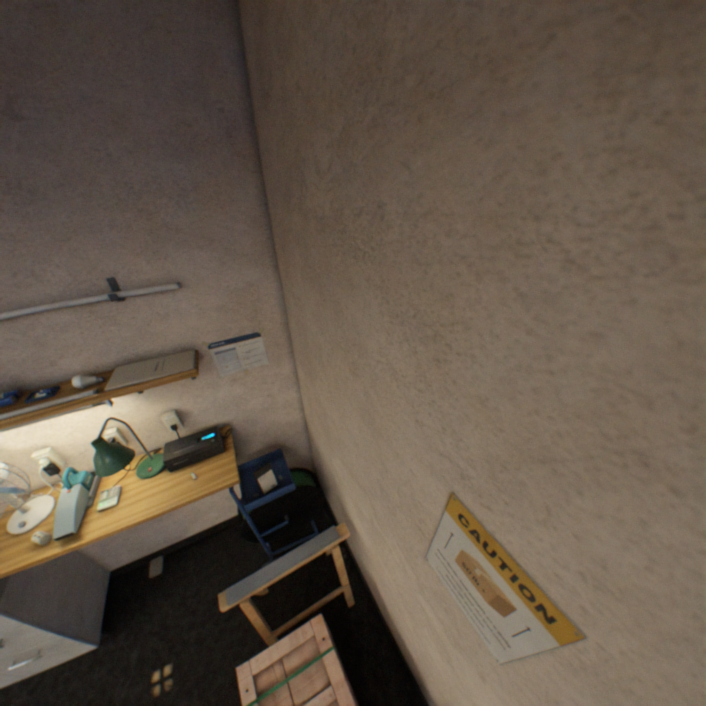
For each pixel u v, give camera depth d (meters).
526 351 0.271
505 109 0.217
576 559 0.277
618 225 0.176
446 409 0.419
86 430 1.144
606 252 0.188
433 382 0.429
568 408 0.247
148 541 1.657
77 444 1.150
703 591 0.175
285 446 1.884
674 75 0.127
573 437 0.249
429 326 0.399
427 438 0.493
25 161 0.682
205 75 0.800
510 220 0.246
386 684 1.254
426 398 0.460
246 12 0.696
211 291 1.150
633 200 0.165
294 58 0.525
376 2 0.295
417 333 0.431
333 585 1.662
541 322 0.248
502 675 0.477
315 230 0.697
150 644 1.363
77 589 1.297
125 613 1.482
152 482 1.201
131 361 1.114
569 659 0.315
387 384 0.578
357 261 0.541
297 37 0.488
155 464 1.265
